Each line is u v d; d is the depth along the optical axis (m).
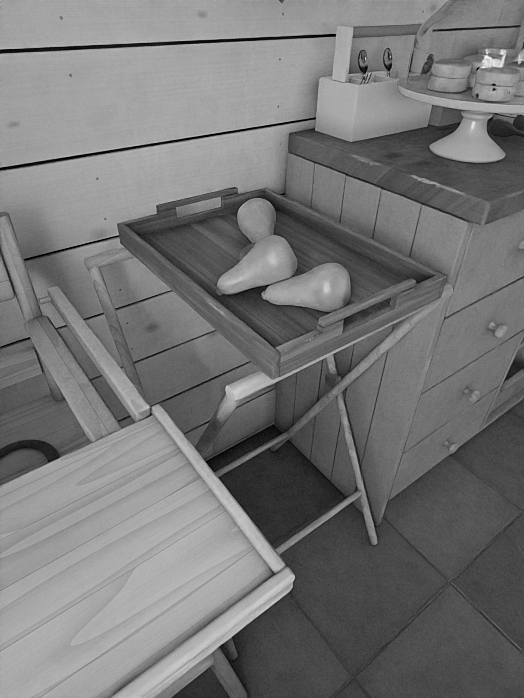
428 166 0.819
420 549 1.210
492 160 0.839
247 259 0.650
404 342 0.930
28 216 0.769
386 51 1.020
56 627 0.351
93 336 0.620
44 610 0.360
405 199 0.808
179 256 0.771
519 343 1.196
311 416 1.192
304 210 0.868
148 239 0.819
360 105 0.900
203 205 0.959
